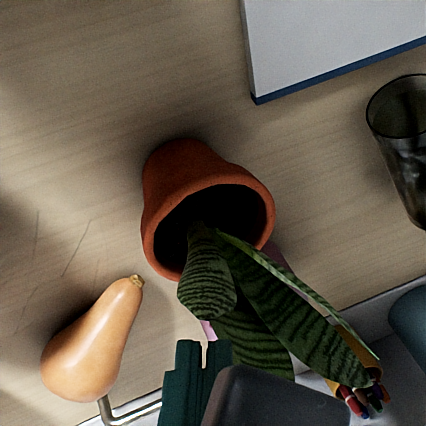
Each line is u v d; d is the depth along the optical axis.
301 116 0.482
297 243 0.585
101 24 0.374
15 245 0.461
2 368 0.545
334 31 0.427
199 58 0.414
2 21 0.353
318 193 0.549
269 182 0.517
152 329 0.589
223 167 0.397
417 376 0.743
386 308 0.728
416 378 0.742
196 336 0.623
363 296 0.692
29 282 0.491
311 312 0.403
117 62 0.394
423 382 0.737
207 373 0.245
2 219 0.441
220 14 0.399
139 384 0.641
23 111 0.393
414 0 0.435
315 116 0.487
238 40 0.416
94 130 0.421
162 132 0.443
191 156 0.421
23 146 0.409
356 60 0.451
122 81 0.404
